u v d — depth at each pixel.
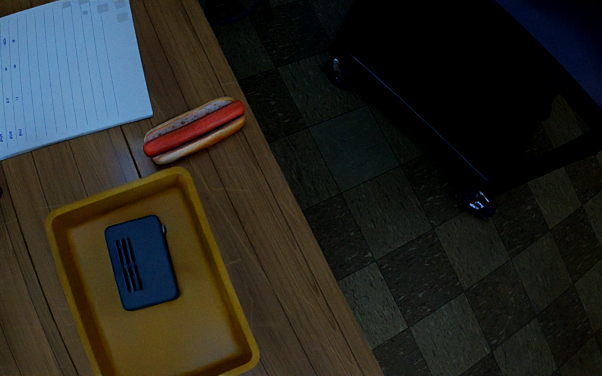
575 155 0.931
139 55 0.534
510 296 1.403
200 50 0.563
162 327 0.466
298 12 1.491
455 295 1.358
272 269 0.514
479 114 1.315
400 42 1.315
